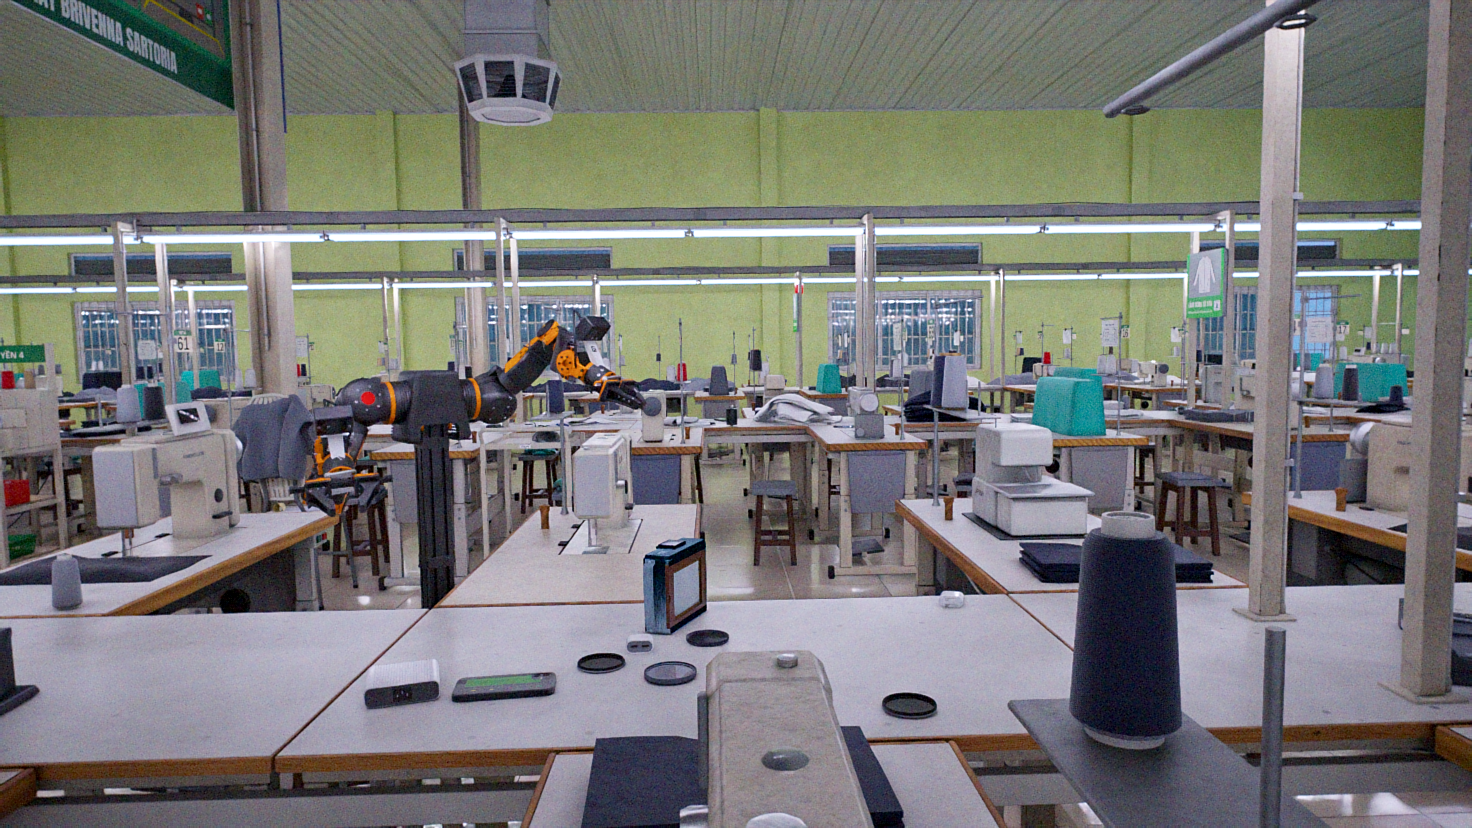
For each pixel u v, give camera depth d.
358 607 4.639
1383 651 1.576
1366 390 7.462
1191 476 5.565
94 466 2.357
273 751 1.249
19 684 1.519
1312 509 2.875
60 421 7.518
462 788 1.262
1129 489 5.084
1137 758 0.452
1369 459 2.915
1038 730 0.486
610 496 2.418
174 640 1.739
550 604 1.951
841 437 5.287
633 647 1.625
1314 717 1.308
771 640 1.685
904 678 1.484
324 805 1.246
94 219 6.098
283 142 6.444
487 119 8.882
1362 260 11.308
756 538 5.387
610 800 1.011
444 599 1.997
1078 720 0.475
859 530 6.067
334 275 10.886
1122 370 12.435
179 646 1.703
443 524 2.154
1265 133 1.721
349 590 4.973
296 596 3.074
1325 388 2.919
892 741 1.262
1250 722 1.294
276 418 4.448
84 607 1.975
